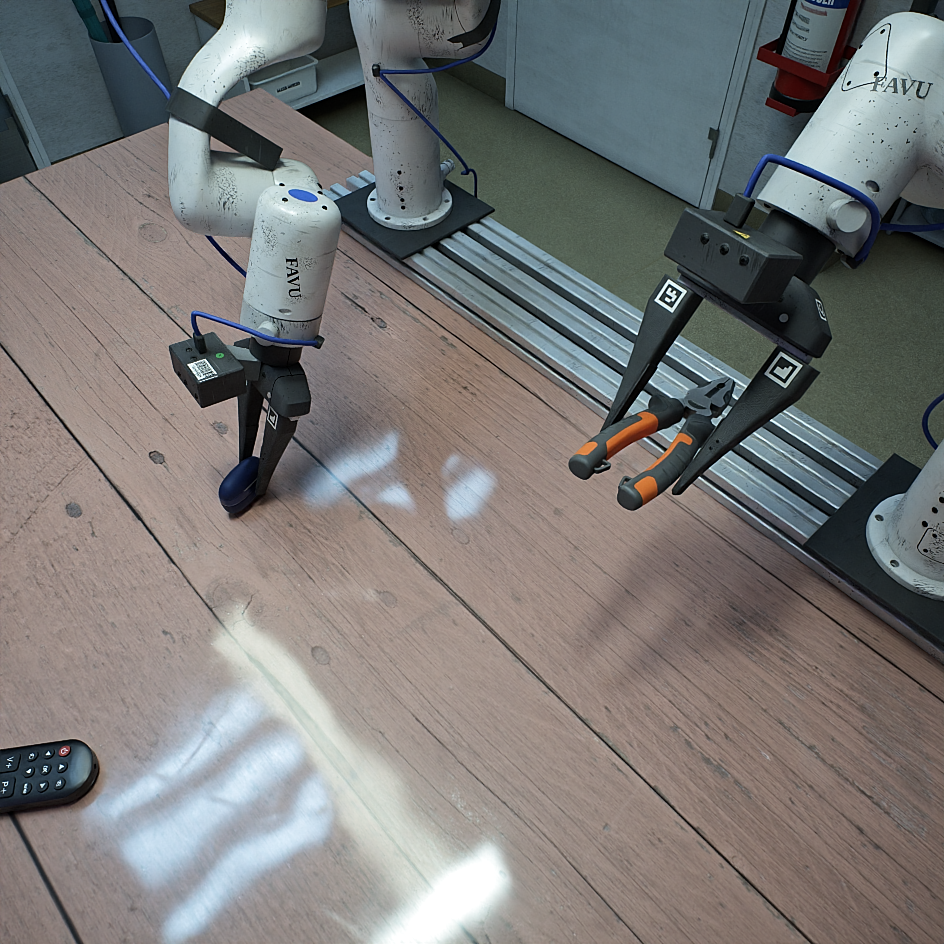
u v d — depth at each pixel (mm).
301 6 662
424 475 917
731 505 878
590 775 703
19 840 669
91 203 1267
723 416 927
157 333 1072
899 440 2041
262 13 656
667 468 575
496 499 895
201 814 682
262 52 664
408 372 1024
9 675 762
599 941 622
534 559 845
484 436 955
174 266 1164
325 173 1324
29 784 676
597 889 645
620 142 2799
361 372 1024
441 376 1020
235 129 686
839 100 494
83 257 1178
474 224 1162
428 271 1094
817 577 831
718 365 975
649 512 884
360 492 901
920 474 744
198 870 654
